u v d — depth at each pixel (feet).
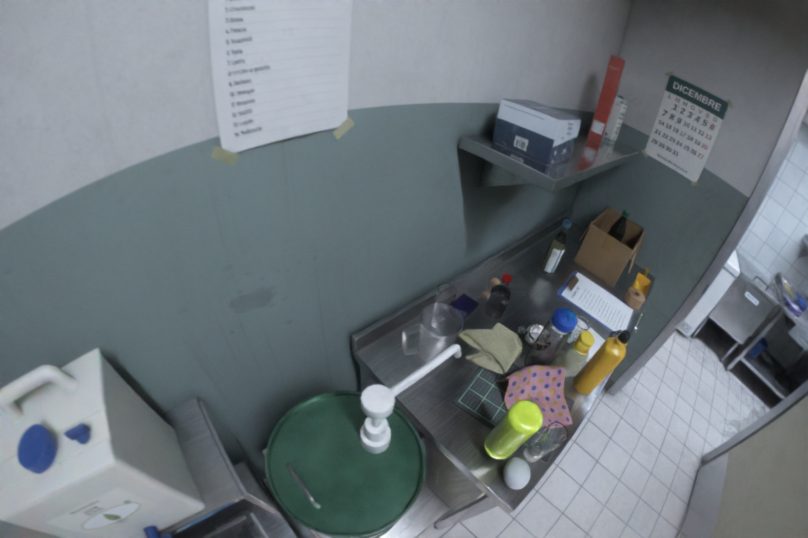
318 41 1.186
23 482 0.484
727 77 2.237
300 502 1.463
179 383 1.756
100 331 1.173
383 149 1.897
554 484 4.469
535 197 3.916
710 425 5.085
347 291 2.473
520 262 4.143
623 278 4.189
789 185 4.404
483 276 3.843
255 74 1.108
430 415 2.479
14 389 0.600
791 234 4.754
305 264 2.023
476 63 1.909
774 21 1.298
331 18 1.139
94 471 0.658
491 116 2.377
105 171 0.877
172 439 1.479
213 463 1.540
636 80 3.365
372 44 1.380
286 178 1.573
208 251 1.478
